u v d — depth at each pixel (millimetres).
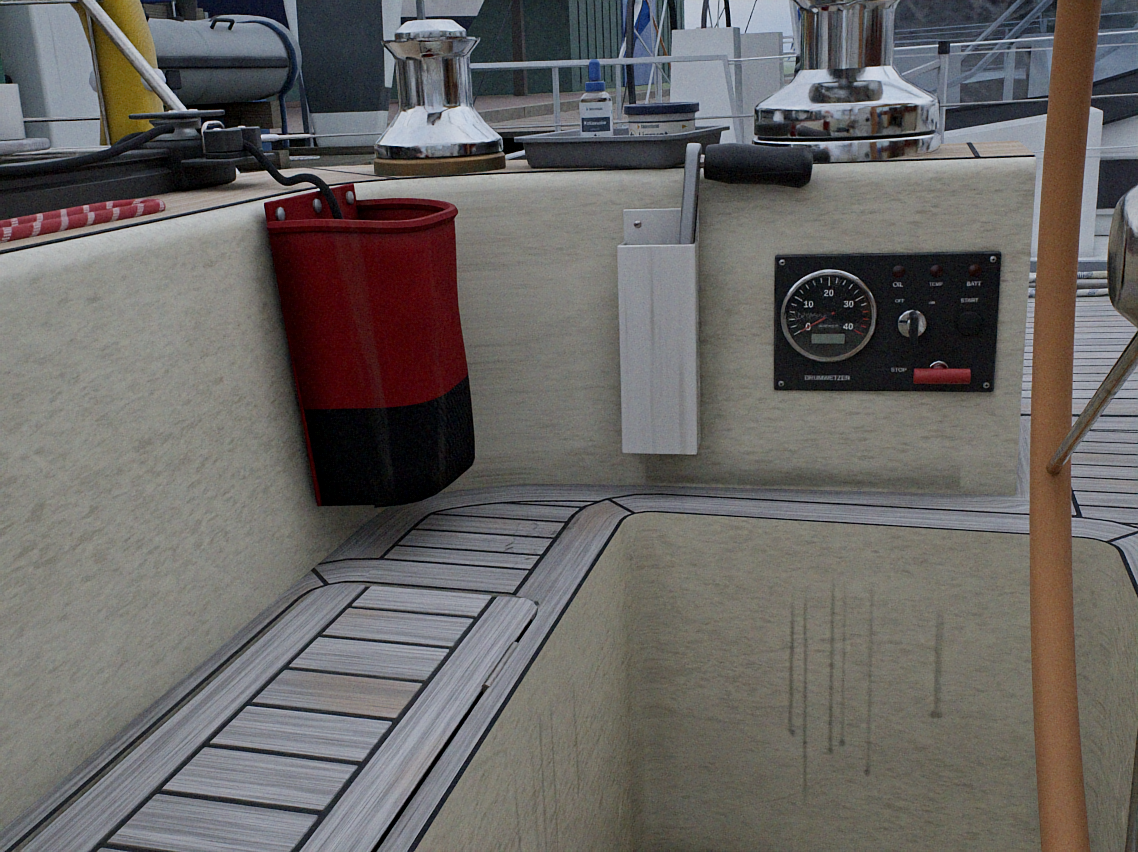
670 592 1133
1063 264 890
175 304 844
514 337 1170
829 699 1119
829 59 1118
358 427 983
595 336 1160
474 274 1153
